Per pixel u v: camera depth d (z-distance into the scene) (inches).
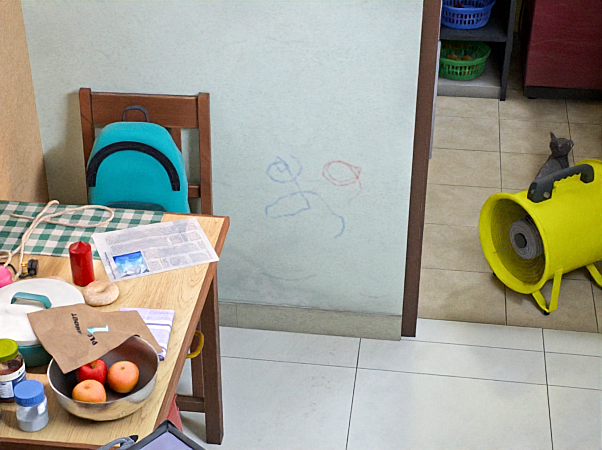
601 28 196.62
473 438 135.86
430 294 159.51
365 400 141.30
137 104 135.36
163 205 131.95
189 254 115.55
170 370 100.67
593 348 149.82
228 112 136.10
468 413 139.43
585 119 202.44
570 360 147.79
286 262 146.87
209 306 123.80
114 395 97.94
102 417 93.45
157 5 129.88
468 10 201.66
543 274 149.45
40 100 138.62
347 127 135.10
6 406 96.95
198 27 130.67
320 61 130.95
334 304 149.52
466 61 206.99
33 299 101.46
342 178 138.98
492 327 153.39
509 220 160.36
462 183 184.44
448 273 163.70
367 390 142.83
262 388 143.14
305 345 150.17
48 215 120.41
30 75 136.47
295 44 130.22
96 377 96.93
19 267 113.20
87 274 110.36
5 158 130.26
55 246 116.56
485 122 201.69
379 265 145.23
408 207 139.99
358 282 147.10
